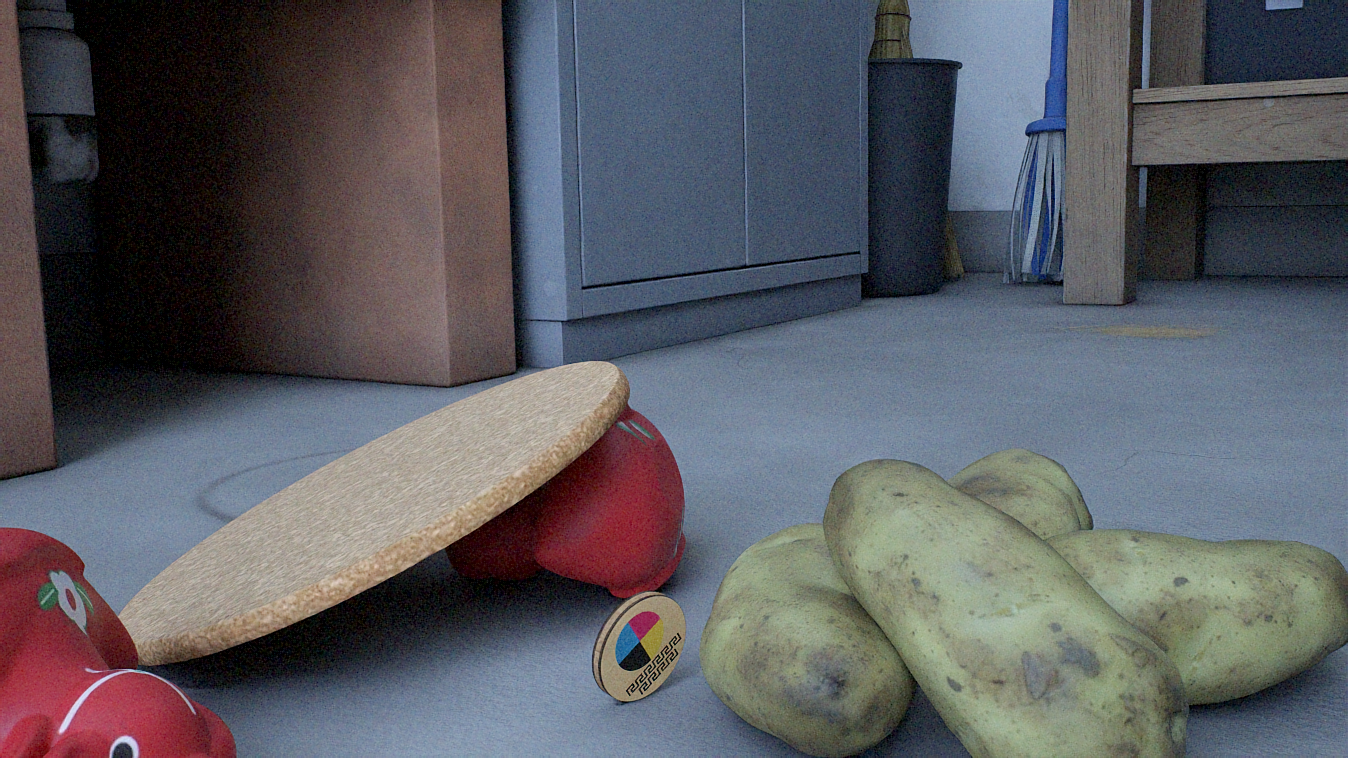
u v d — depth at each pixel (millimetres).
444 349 999
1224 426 778
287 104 1050
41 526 602
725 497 628
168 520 608
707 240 1272
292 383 1049
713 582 493
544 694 386
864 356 1134
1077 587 298
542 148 1074
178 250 1141
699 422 831
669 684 392
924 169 1702
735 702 327
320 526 435
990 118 2130
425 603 475
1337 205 1885
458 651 424
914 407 869
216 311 1126
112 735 281
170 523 602
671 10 1195
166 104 1124
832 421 824
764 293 1396
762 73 1349
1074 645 285
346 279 1042
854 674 308
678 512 474
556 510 444
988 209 2151
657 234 1196
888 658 315
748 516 590
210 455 760
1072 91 1533
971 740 301
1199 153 1492
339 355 1057
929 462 696
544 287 1092
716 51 1267
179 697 296
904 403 886
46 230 1169
